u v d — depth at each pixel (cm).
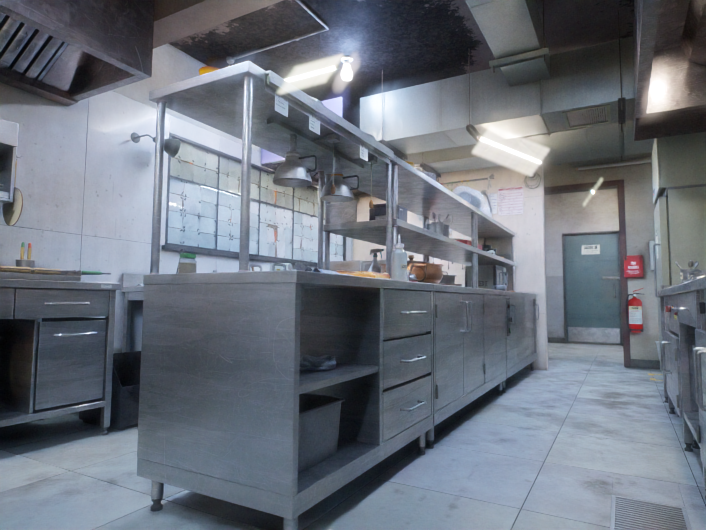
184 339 164.9
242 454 148.9
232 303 155.3
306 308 210.8
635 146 479.6
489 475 209.8
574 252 896.5
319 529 159.2
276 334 145.8
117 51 266.4
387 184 259.3
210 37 392.3
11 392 245.3
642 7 213.6
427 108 422.6
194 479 158.2
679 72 328.5
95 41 255.2
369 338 194.7
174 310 168.4
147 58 283.3
